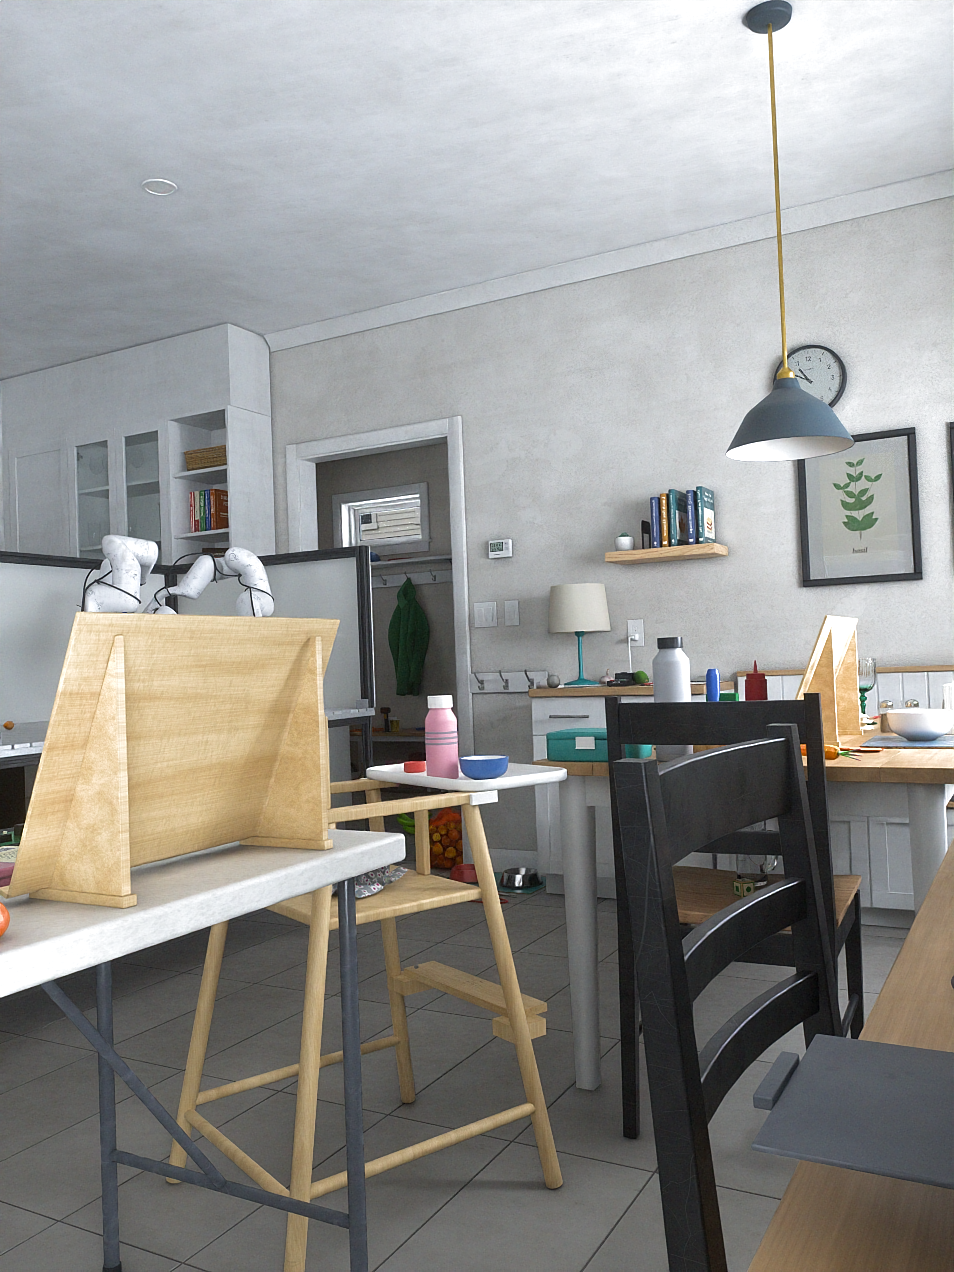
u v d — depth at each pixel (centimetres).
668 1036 79.3
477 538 484.7
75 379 573.6
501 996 204.5
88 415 568.4
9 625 396.9
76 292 470.4
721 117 337.8
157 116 324.2
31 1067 259.9
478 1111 224.8
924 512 390.8
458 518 487.9
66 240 413.9
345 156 354.2
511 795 475.5
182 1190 195.4
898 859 355.0
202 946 368.1
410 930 379.4
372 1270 167.3
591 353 457.0
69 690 106.9
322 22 280.1
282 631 133.2
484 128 339.1
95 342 542.0
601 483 454.5
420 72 305.6
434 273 463.8
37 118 322.7
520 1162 201.3
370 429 514.5
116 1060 139.0
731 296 426.8
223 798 134.7
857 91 325.2
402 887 195.3
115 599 314.7
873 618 399.5
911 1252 38.0
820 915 113.0
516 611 474.0
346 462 856.7
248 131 335.4
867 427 400.8
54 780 109.3
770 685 415.9
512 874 443.2
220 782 133.0
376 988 312.9
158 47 288.5
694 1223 78.0
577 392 460.2
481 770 200.1
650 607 443.3
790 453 295.9
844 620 260.4
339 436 523.7
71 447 571.9
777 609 417.3
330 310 506.9
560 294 464.4
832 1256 37.9
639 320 446.2
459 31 286.4
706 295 431.9
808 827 114.0
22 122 324.7
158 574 465.9
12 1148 215.5
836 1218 40.4
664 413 440.6
